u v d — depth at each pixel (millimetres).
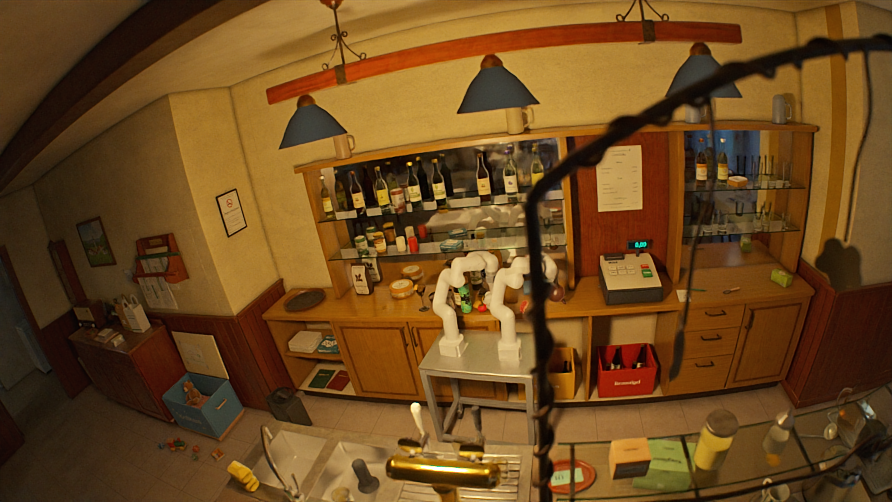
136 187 2431
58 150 2078
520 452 1381
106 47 832
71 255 3127
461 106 1320
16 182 2286
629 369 2399
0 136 1013
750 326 2040
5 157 1241
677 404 2410
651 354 2481
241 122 2729
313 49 2212
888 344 1577
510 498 1192
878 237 1402
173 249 2500
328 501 1258
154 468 2367
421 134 2496
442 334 2432
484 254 2265
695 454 760
